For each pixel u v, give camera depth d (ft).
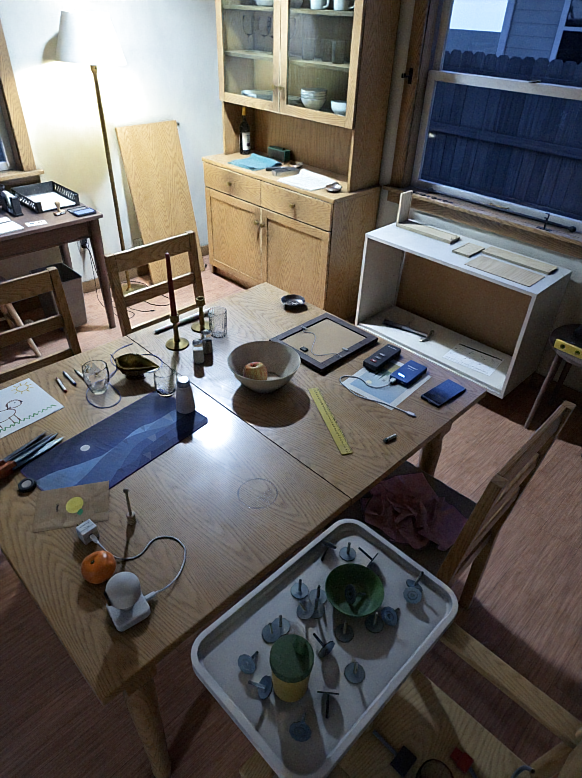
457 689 5.589
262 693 3.061
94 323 11.457
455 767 3.428
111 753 5.015
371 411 5.317
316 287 11.103
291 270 11.446
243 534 4.051
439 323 11.022
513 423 9.187
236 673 3.180
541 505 7.694
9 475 4.459
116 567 3.782
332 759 2.786
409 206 10.091
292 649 2.962
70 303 10.927
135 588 3.320
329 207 9.958
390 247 10.453
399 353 6.152
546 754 3.272
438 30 9.215
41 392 5.379
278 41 9.876
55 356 6.615
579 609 6.381
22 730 5.145
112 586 3.291
